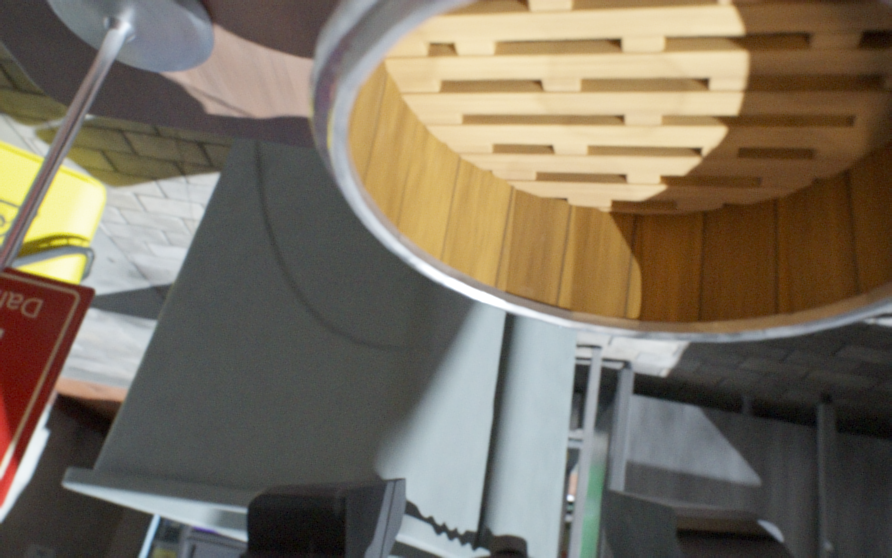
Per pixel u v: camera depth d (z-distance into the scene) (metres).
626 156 0.189
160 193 2.107
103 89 0.356
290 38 0.298
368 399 0.801
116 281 2.829
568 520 4.811
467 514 0.872
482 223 0.199
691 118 0.175
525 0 0.155
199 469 0.855
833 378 2.346
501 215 0.203
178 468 0.871
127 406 0.975
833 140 0.168
